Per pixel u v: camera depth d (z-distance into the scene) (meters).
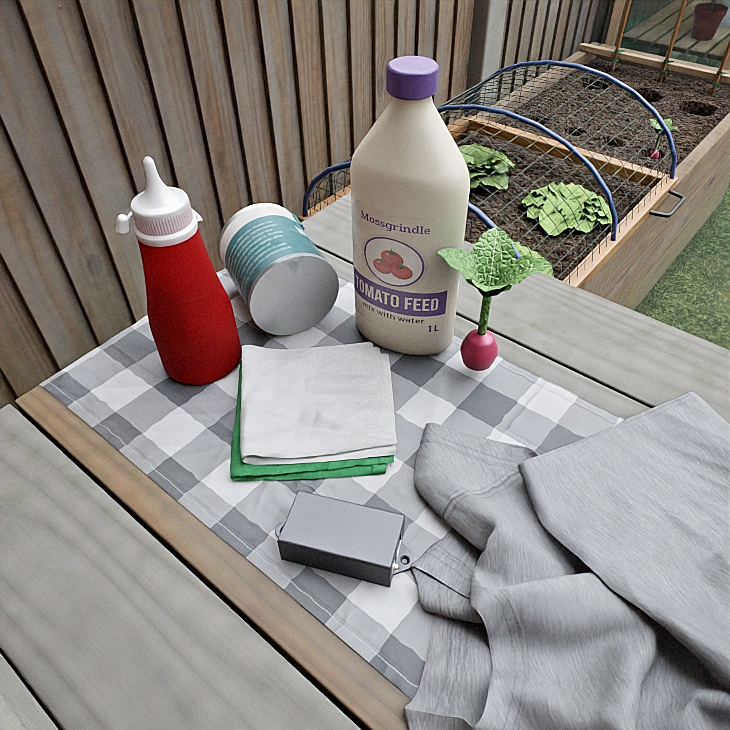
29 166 0.986
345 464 0.471
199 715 0.357
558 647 0.372
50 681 0.372
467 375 0.543
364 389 0.522
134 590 0.411
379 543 0.402
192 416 0.516
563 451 0.470
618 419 0.504
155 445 0.495
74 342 1.204
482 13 1.756
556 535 0.417
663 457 0.474
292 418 0.500
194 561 0.425
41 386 0.545
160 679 0.371
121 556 0.428
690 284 1.985
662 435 0.486
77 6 0.944
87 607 0.403
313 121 1.443
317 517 0.417
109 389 0.540
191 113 1.183
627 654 0.357
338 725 0.352
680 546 0.421
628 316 0.595
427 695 0.360
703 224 2.227
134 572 0.420
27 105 0.948
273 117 1.336
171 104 1.135
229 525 0.443
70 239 1.099
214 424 0.509
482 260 0.485
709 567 0.408
